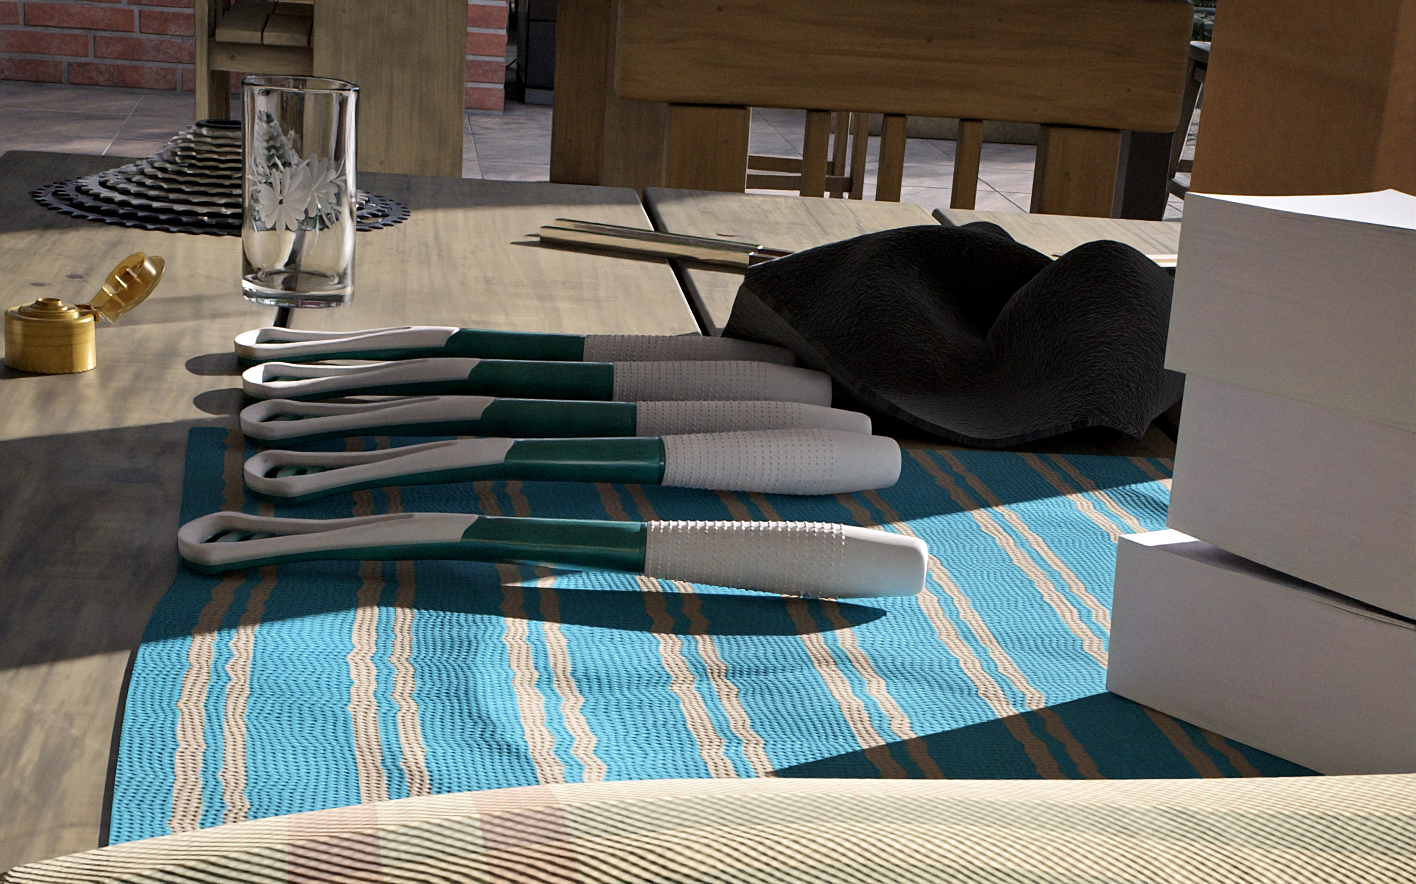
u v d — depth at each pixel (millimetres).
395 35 4772
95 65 7339
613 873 315
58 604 599
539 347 840
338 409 756
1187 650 572
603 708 558
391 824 329
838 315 891
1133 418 816
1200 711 574
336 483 687
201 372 825
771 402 759
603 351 840
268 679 559
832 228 1185
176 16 7314
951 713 573
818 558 631
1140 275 855
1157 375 829
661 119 4894
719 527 634
